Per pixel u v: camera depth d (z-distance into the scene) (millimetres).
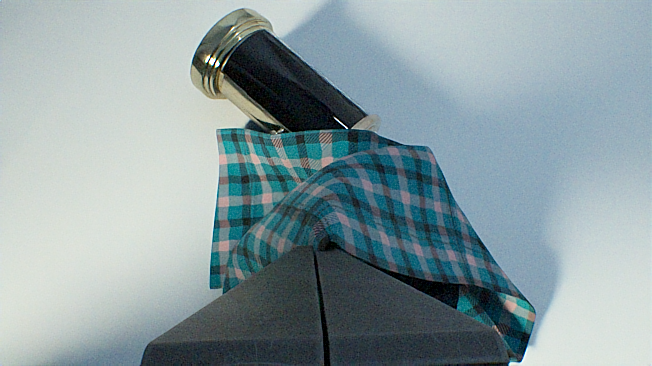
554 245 267
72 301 262
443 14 310
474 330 67
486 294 257
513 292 231
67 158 285
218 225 270
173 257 268
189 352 63
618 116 288
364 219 176
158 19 312
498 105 291
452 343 65
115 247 270
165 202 277
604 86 294
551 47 302
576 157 281
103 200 278
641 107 289
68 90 298
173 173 282
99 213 275
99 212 276
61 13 314
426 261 200
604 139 284
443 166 280
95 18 313
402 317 73
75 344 255
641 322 254
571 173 278
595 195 274
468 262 224
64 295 263
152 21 311
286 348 64
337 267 115
